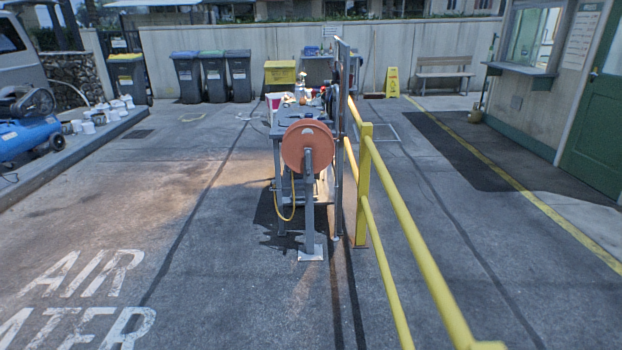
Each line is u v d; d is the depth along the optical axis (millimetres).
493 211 2876
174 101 7200
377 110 6078
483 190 3223
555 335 1759
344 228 2700
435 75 6800
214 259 2389
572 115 3420
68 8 6249
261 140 4725
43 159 3856
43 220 2926
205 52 6452
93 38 6835
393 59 7039
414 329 1814
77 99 6895
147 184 3527
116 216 2956
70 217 2960
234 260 2374
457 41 6872
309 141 1981
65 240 2646
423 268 999
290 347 1733
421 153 4128
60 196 3329
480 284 2104
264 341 1770
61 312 1983
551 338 1743
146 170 3863
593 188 3200
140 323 1896
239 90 6745
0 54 4467
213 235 2657
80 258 2437
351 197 3163
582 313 1882
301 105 2969
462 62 6942
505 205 2961
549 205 2939
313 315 1916
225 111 6292
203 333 1824
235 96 6801
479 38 6842
